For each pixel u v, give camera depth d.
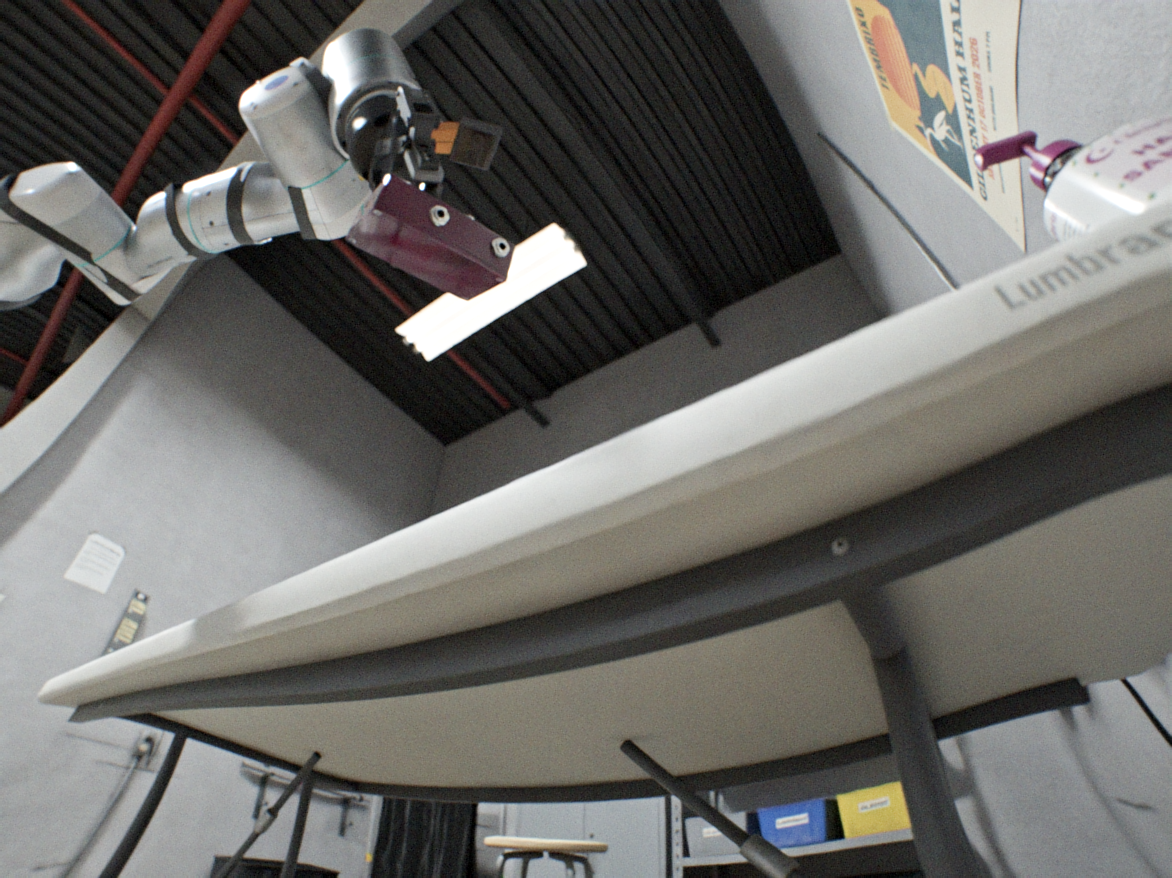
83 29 2.567
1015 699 0.554
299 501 3.718
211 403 3.302
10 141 3.006
